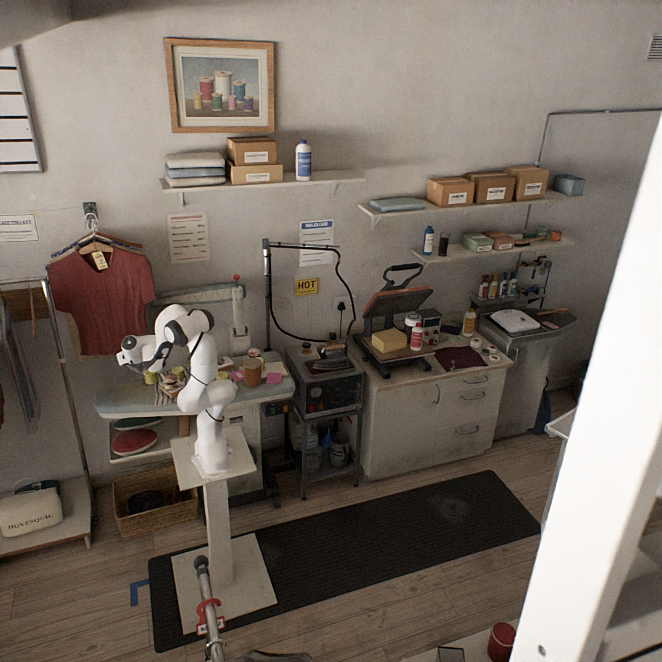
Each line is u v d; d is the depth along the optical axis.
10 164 2.642
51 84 2.575
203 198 3.031
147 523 3.241
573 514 0.570
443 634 2.806
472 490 3.665
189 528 3.332
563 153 3.717
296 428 3.643
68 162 2.735
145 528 3.258
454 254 3.555
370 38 2.967
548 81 3.444
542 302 4.131
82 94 2.632
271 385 3.085
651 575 0.654
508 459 3.947
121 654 2.678
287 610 2.885
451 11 3.053
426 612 2.905
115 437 3.017
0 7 0.654
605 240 4.194
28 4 0.934
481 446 3.847
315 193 3.239
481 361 3.523
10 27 0.704
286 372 3.198
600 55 3.490
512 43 3.255
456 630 2.826
